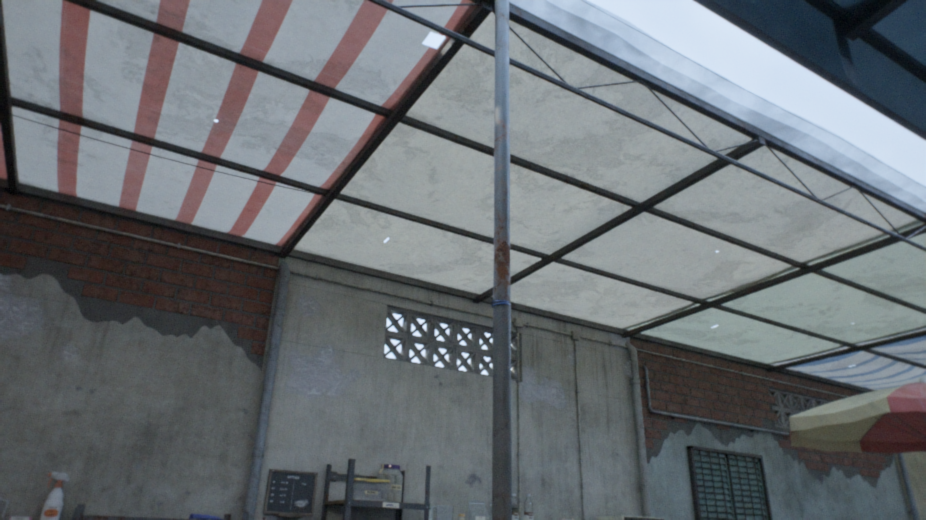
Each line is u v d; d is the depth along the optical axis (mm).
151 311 3751
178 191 3573
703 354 6215
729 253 4188
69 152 3242
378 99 2856
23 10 2420
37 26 2484
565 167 3319
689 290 4800
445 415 4522
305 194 3622
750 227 3847
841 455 6815
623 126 2933
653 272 4478
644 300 4992
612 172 3339
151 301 3767
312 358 4161
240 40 2512
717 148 3159
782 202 3575
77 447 3336
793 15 2115
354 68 2643
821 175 3353
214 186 3527
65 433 3330
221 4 2326
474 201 3581
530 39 2494
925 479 7526
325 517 3852
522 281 4738
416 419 4395
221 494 3610
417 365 4544
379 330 4484
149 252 3861
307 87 2752
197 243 4027
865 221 3270
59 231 3643
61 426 3332
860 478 6856
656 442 5487
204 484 3583
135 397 3555
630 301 5003
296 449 3909
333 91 2793
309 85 2739
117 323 3637
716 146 3142
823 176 3362
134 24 2438
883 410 3692
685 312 5142
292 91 2797
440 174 3332
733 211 3684
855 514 6591
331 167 3336
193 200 3667
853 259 4231
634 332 5587
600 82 2696
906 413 4733
